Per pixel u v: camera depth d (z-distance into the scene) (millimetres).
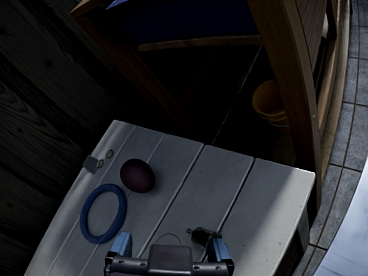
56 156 649
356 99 831
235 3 300
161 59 867
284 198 321
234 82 1187
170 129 964
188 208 397
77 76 652
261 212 329
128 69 536
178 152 477
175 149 486
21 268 587
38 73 564
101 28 460
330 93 471
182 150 475
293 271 646
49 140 625
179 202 413
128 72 550
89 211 517
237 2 297
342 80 729
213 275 169
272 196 333
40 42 547
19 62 517
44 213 640
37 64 556
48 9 561
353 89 861
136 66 545
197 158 453
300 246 558
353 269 225
